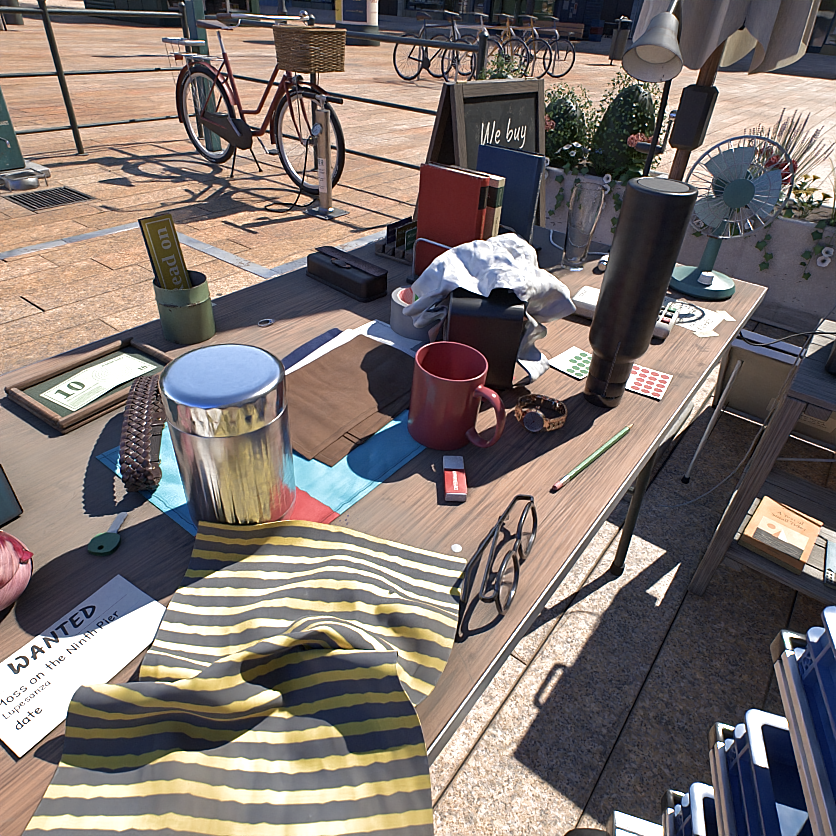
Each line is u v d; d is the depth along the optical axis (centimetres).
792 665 54.7
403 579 50.9
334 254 103.0
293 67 363.7
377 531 55.7
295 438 65.2
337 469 62.5
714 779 65.3
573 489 62.3
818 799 45.9
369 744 38.7
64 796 36.0
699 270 108.8
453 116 203.7
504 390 76.7
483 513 58.5
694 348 90.6
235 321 89.0
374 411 70.2
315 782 37.5
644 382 81.1
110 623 46.0
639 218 60.8
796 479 155.9
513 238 83.5
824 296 255.4
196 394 43.5
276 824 35.6
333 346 80.8
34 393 69.6
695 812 72.1
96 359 76.7
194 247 313.2
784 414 112.3
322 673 41.0
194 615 46.9
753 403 195.0
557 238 130.3
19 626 45.5
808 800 47.2
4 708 40.1
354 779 37.7
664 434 73.9
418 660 43.1
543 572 52.8
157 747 38.1
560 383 79.8
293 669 42.3
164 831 34.2
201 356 48.0
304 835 35.2
